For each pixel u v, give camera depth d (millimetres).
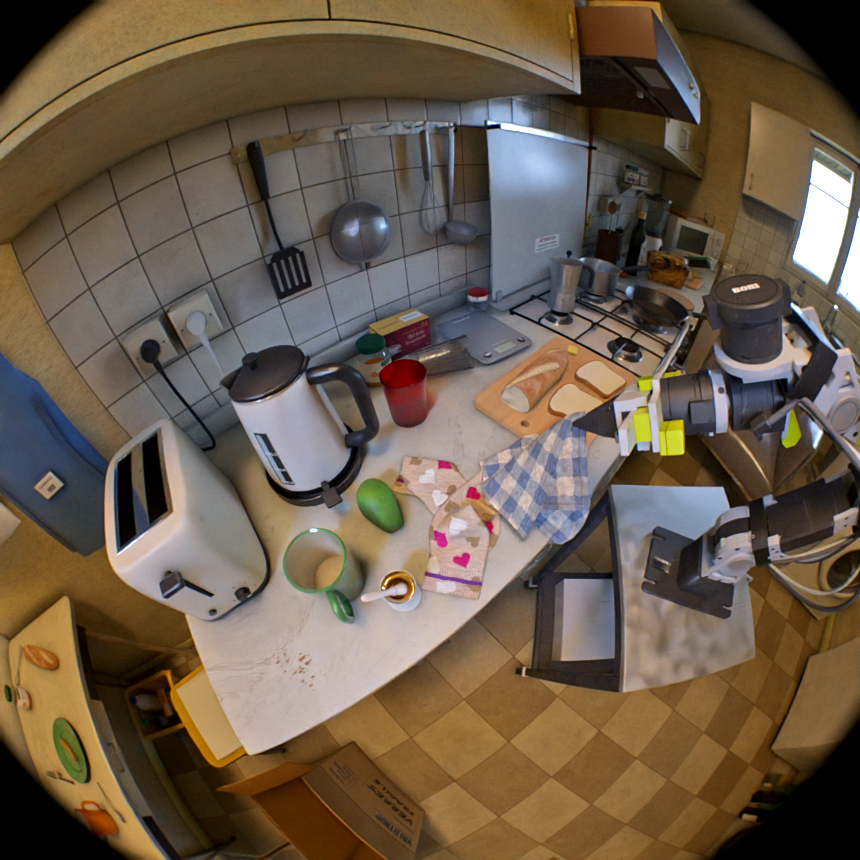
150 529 246
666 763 410
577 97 555
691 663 262
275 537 437
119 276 323
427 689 856
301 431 395
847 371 80
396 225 630
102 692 486
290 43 125
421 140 497
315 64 191
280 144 374
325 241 554
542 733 675
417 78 304
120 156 193
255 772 548
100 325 335
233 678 278
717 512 428
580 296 928
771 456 807
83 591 465
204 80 132
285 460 410
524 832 356
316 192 478
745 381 151
